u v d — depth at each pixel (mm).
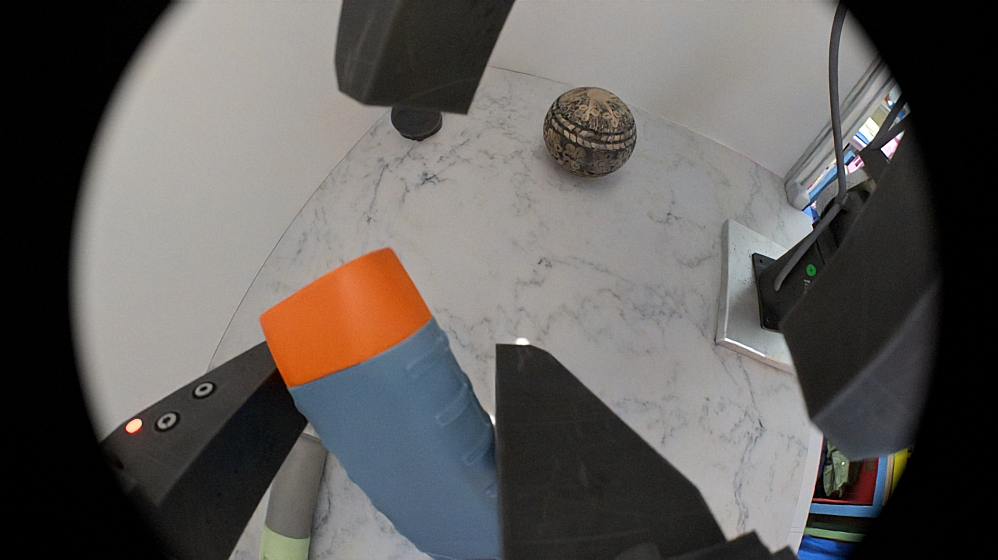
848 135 246
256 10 151
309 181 319
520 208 329
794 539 181
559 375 80
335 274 65
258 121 218
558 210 330
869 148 138
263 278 286
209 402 55
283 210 296
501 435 59
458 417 75
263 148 237
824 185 962
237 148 208
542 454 55
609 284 297
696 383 258
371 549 190
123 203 118
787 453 223
